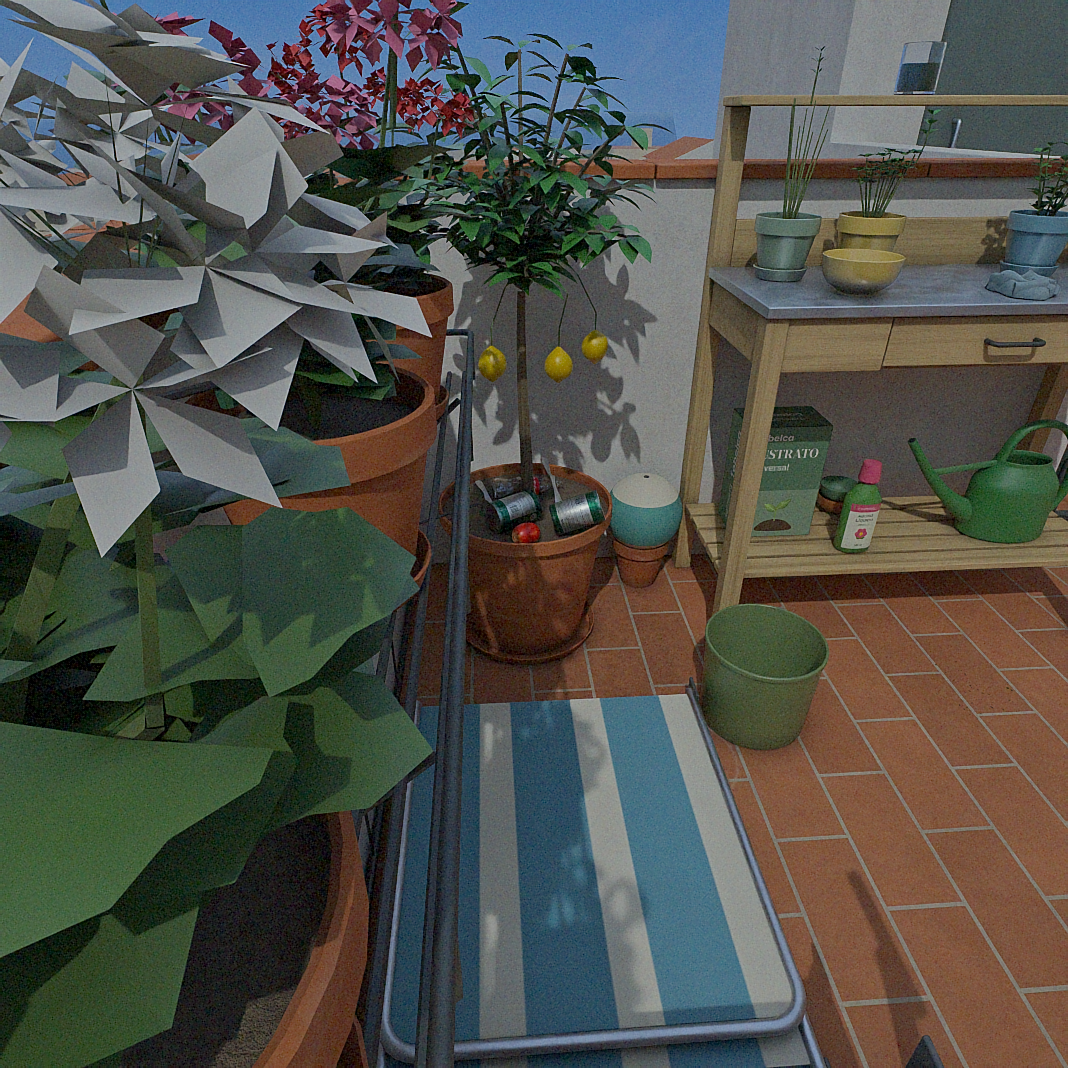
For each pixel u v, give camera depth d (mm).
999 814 1351
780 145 3213
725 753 1480
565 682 1665
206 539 160
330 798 136
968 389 1927
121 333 66
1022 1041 1021
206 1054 185
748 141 3597
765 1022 955
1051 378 1867
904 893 1215
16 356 68
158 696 131
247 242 74
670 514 1837
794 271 1481
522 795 1281
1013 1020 1045
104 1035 111
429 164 850
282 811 132
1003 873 1247
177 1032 189
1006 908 1192
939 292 1415
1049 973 1102
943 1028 1036
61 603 186
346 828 211
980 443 2016
